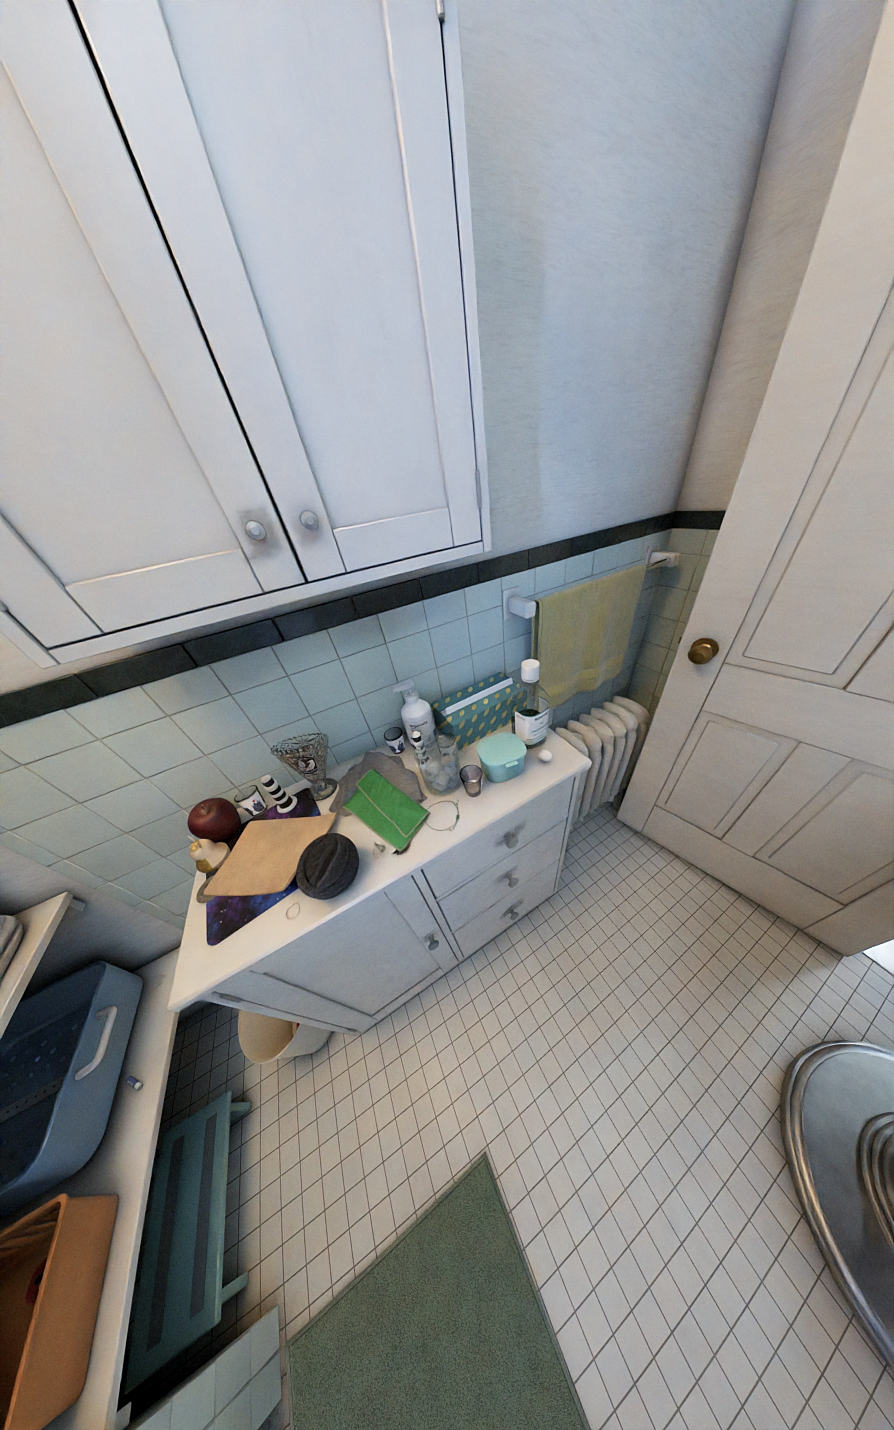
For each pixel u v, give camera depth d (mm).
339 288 291
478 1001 946
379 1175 709
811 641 626
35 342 229
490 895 790
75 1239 423
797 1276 539
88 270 224
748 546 625
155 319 247
